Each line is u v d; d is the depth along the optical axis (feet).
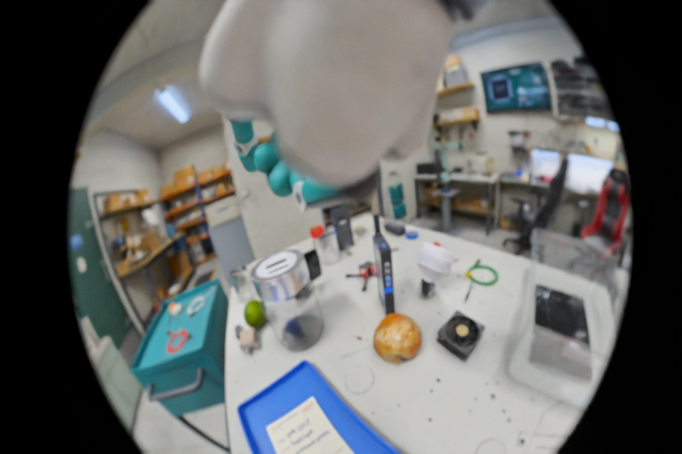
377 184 0.222
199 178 10.071
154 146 7.467
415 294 1.464
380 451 0.496
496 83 5.174
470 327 0.959
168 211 9.699
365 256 2.277
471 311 1.102
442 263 1.214
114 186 3.367
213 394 1.166
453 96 7.625
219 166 11.838
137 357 0.757
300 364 0.987
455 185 9.614
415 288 1.533
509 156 6.154
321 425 0.648
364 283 1.739
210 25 2.695
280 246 6.590
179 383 0.935
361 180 0.206
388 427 0.605
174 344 1.171
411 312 1.295
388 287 1.217
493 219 7.902
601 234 1.740
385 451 0.491
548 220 3.442
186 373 0.995
